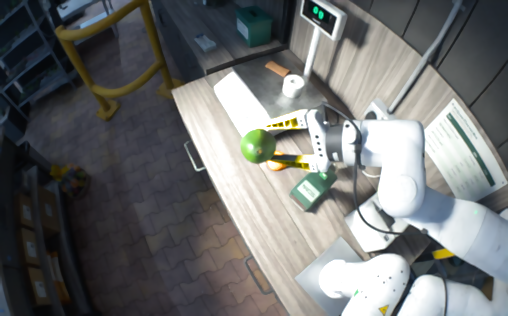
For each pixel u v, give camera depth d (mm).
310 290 572
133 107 2028
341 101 919
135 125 1926
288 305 559
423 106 548
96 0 2005
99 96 1783
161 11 1644
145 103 2050
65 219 1358
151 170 1721
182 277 1348
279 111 755
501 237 146
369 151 306
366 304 305
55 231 1227
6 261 532
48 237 1217
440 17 370
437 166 564
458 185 495
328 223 683
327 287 563
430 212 294
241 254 1446
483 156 383
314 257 631
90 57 2492
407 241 640
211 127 845
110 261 1349
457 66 395
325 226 678
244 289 1328
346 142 316
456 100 426
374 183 748
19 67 1498
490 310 138
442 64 440
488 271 154
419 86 532
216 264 1407
